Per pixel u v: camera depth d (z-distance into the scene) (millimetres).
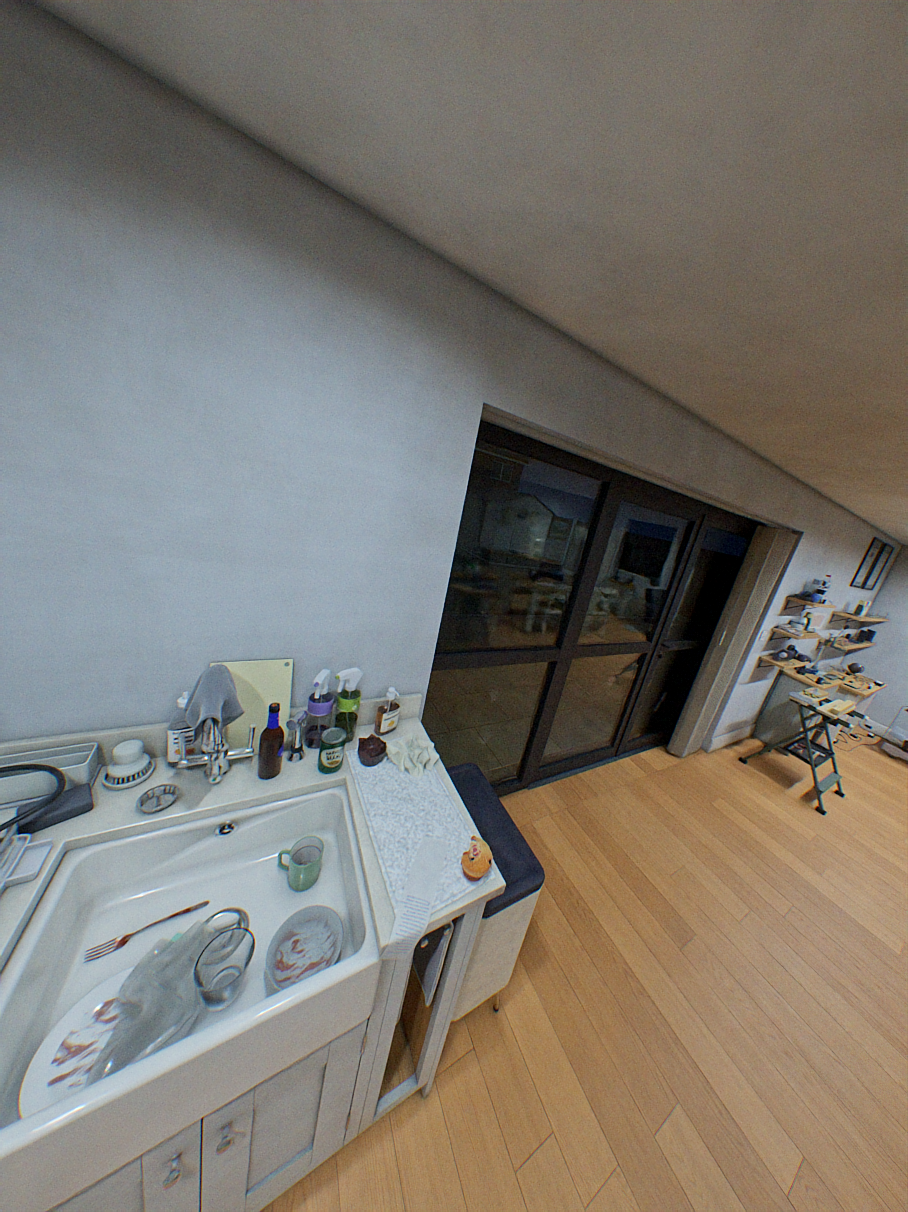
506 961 1149
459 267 951
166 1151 602
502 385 1122
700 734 3063
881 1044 1425
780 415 1427
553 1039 1238
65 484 724
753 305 846
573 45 455
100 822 776
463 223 794
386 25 477
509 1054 1182
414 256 895
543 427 1255
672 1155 1058
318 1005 636
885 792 3210
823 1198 1042
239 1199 755
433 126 596
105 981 674
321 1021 655
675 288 848
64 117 590
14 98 562
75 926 731
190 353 753
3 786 748
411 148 644
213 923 802
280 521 938
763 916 1834
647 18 417
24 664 781
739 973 1559
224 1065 568
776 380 1165
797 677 3399
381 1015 798
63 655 808
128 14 533
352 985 667
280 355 827
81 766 810
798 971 1619
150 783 884
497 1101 1084
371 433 978
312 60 539
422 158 659
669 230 694
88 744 864
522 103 533
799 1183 1059
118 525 784
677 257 755
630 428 1457
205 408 792
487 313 1028
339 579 1064
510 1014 1275
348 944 809
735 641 2788
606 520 1879
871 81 427
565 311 1044
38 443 689
